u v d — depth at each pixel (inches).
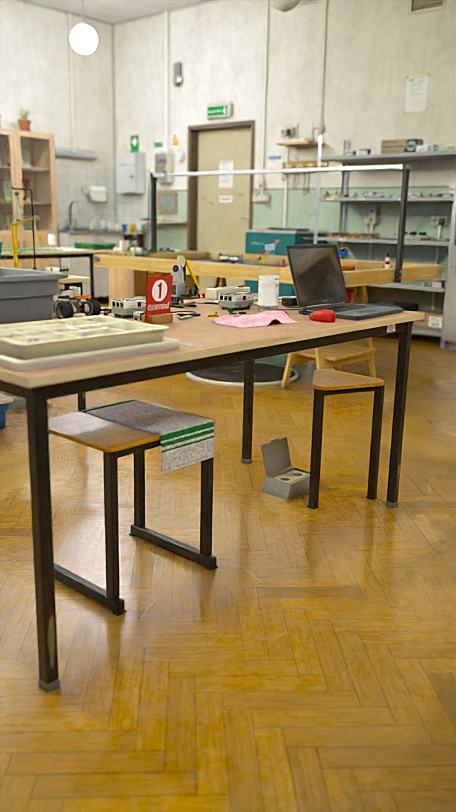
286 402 168.15
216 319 86.58
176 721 60.66
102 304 349.99
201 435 81.46
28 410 58.46
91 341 62.78
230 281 335.54
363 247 281.89
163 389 178.45
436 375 201.61
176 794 52.97
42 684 64.23
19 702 62.63
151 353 66.34
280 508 106.07
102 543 93.49
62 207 349.09
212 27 312.64
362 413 159.83
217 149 327.63
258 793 53.22
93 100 351.75
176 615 76.88
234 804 52.17
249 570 87.04
